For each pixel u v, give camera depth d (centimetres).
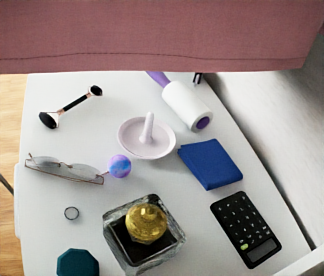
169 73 63.0
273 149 46.6
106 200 36.9
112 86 55.5
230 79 57.2
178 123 50.9
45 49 15.6
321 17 19.1
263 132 48.9
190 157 44.0
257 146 51.1
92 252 31.1
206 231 36.1
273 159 46.9
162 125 48.4
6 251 91.3
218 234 36.0
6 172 118.2
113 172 37.8
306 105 37.7
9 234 97.0
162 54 18.9
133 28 17.3
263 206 40.7
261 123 49.2
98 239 32.5
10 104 151.8
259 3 17.0
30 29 14.1
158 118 50.9
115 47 17.8
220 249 34.4
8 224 100.1
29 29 14.1
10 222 101.1
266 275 32.1
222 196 40.9
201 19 17.9
